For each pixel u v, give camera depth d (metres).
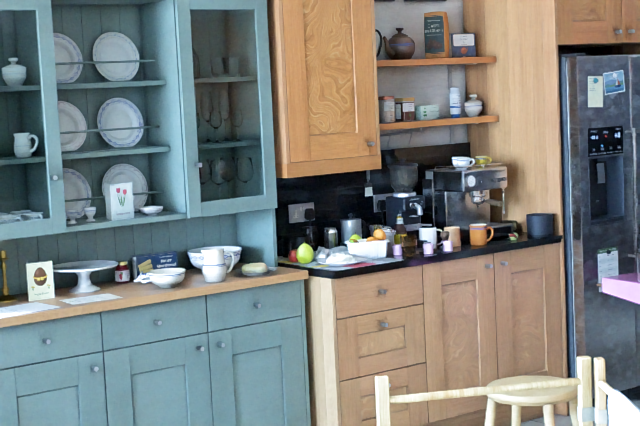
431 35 6.394
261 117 5.607
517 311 6.208
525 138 6.461
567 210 6.346
